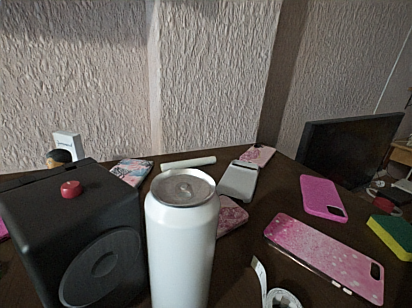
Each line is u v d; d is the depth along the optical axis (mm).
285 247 303
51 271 138
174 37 483
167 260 158
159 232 148
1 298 222
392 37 1025
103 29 512
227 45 547
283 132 965
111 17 509
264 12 554
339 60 928
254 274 270
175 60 505
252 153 614
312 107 981
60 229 137
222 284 254
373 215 366
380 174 1394
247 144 712
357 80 1047
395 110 1360
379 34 973
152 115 623
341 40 882
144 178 464
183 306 184
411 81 1292
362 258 295
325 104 1015
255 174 495
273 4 556
